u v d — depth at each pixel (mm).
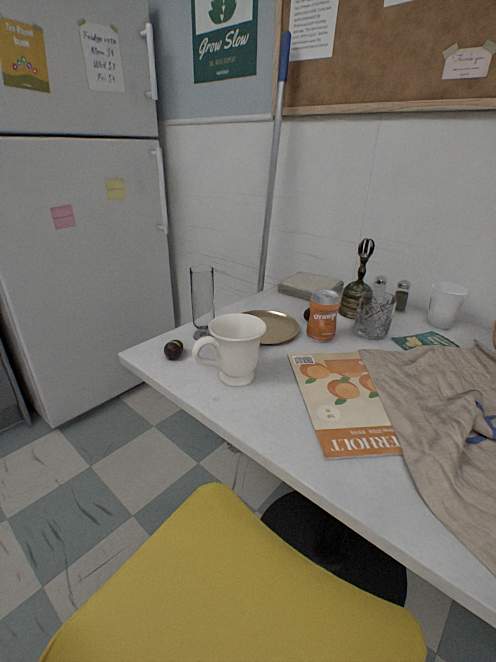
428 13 711
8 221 1067
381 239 971
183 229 1544
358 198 973
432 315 828
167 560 598
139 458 1362
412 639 493
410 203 887
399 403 566
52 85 1031
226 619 534
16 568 983
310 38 888
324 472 450
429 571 346
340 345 747
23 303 1183
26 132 1026
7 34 907
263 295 993
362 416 540
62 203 1171
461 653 825
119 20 1106
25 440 1426
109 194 1286
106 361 1528
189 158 1363
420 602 929
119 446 1414
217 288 1530
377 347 743
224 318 623
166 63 1267
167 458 1366
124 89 1196
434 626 878
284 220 1167
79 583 956
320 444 487
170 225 1597
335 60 869
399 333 803
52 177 1120
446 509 399
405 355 707
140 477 1283
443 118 774
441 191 830
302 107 964
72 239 1239
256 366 669
